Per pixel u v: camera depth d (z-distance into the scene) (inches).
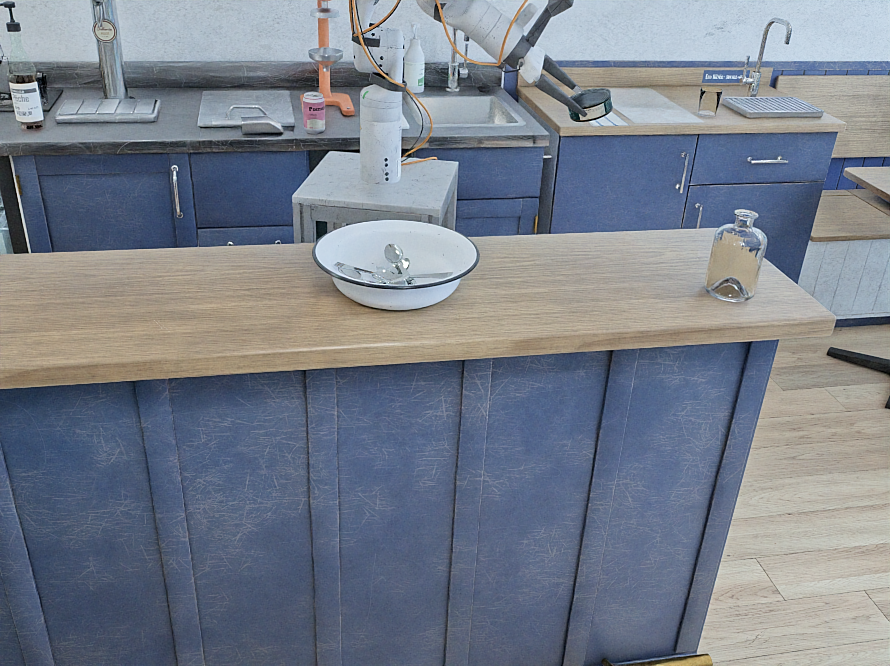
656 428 65.68
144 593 63.88
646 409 64.59
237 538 63.07
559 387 62.06
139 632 65.62
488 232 117.00
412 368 58.90
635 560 72.24
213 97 116.55
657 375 63.24
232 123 104.17
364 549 65.92
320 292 58.07
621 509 69.08
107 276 58.78
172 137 102.89
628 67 134.46
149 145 101.92
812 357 137.40
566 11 128.85
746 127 119.22
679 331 56.30
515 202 115.37
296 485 61.78
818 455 114.75
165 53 121.04
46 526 59.39
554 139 117.87
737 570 95.56
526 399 62.01
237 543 63.29
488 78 130.74
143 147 101.90
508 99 125.21
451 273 56.79
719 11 133.32
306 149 105.72
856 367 135.24
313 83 126.17
